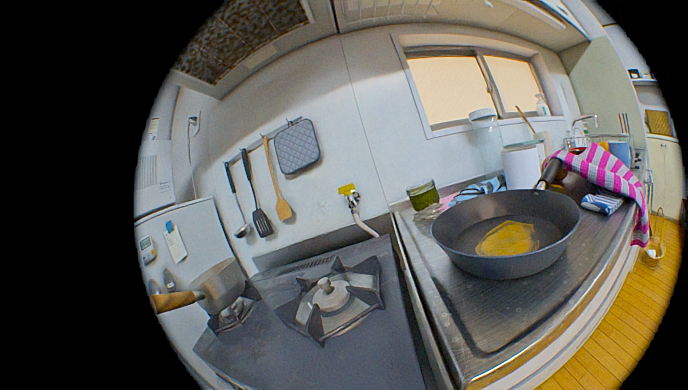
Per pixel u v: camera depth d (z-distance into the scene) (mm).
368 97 469
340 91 448
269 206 472
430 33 439
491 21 396
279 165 433
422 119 509
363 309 216
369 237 546
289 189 478
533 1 170
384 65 452
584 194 228
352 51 418
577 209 133
